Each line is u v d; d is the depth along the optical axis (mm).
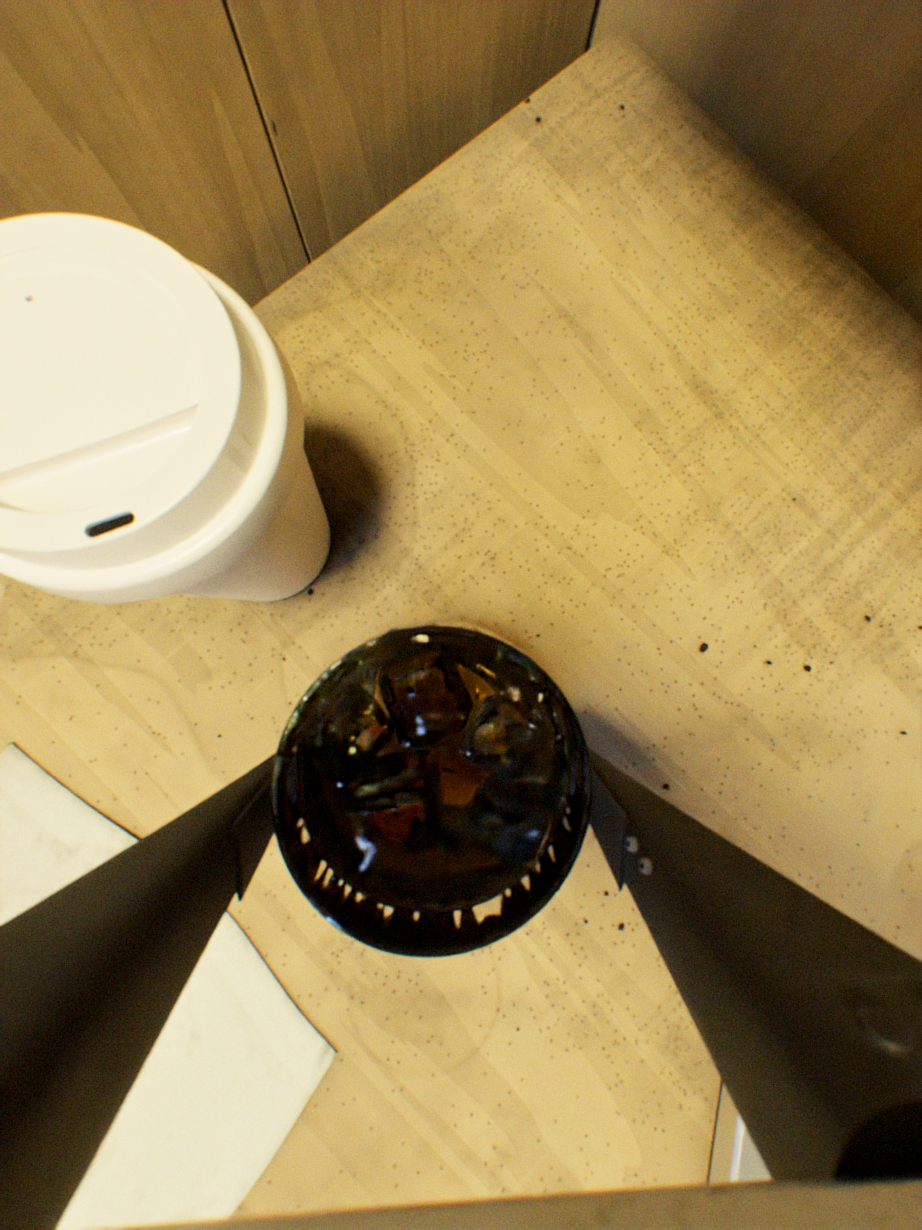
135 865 78
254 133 209
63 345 107
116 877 75
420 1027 212
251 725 222
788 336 260
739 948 65
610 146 267
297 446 127
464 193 259
